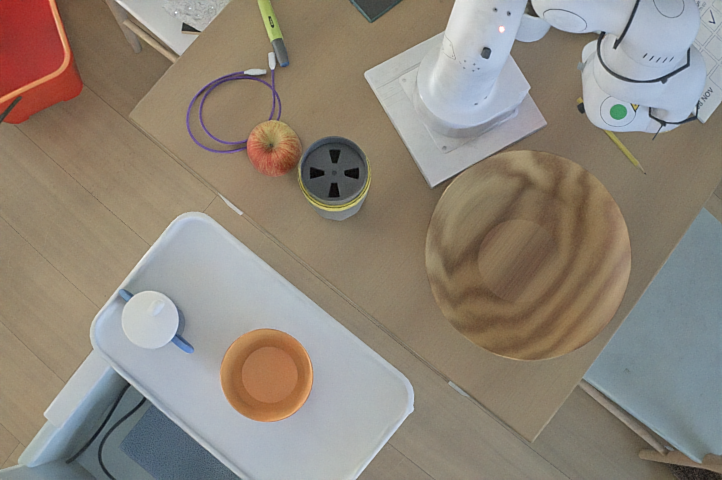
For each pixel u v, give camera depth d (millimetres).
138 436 1316
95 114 1978
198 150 1204
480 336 1096
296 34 1231
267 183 1197
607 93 896
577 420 1871
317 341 1153
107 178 1954
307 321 1157
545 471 1853
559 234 1174
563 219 1166
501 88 1124
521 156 1123
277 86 1219
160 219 1939
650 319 1455
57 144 1967
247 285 1164
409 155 1203
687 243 1475
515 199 1170
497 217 1178
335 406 1140
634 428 1646
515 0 933
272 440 1132
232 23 1234
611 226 1119
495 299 1162
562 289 1159
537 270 1173
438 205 1107
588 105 965
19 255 1926
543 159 1124
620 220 1107
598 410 1874
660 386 1437
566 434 1866
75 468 1283
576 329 1105
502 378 1156
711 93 1212
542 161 1127
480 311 1140
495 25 921
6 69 1971
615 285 1104
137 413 1334
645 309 1458
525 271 1173
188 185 1951
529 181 1153
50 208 1943
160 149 1964
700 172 1201
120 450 1325
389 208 1192
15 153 1964
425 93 1123
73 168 1958
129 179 1953
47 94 1862
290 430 1135
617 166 1202
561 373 1157
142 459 1315
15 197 1947
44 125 1974
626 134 1209
